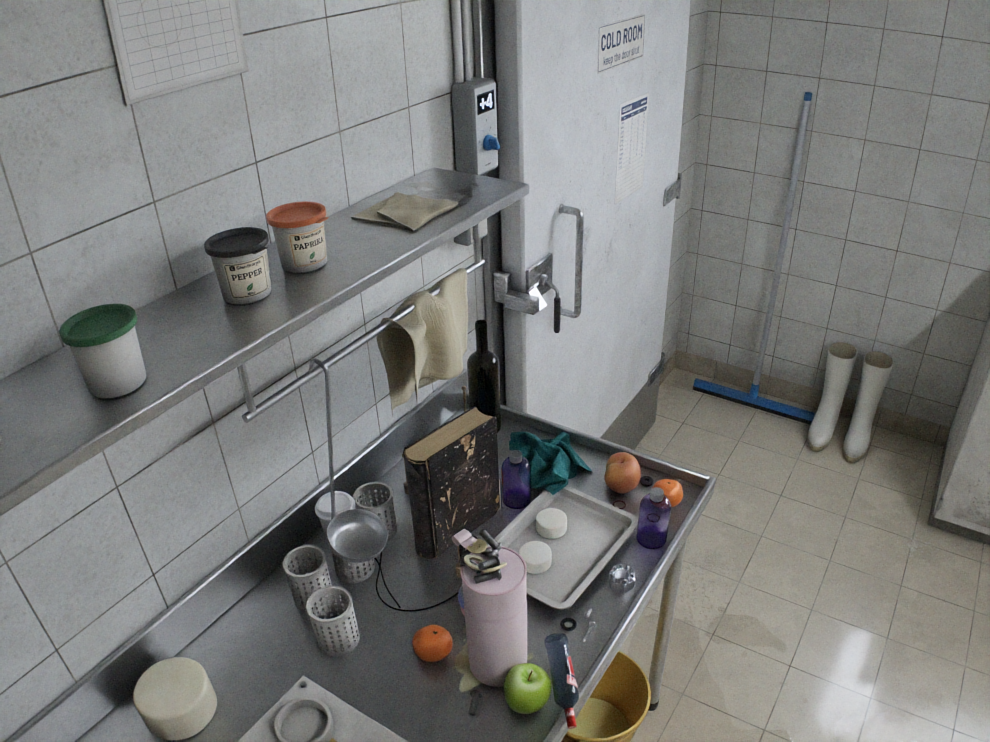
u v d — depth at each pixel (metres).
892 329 2.933
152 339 1.008
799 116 2.752
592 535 1.558
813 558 2.549
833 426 3.057
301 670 1.296
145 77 0.990
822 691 2.102
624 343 2.635
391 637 1.356
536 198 1.829
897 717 2.006
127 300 1.076
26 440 0.819
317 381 1.488
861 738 1.962
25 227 0.913
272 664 1.306
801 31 2.601
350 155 1.390
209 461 1.300
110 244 1.027
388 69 1.408
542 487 1.667
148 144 1.033
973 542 2.559
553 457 1.749
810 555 2.562
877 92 2.557
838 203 2.825
